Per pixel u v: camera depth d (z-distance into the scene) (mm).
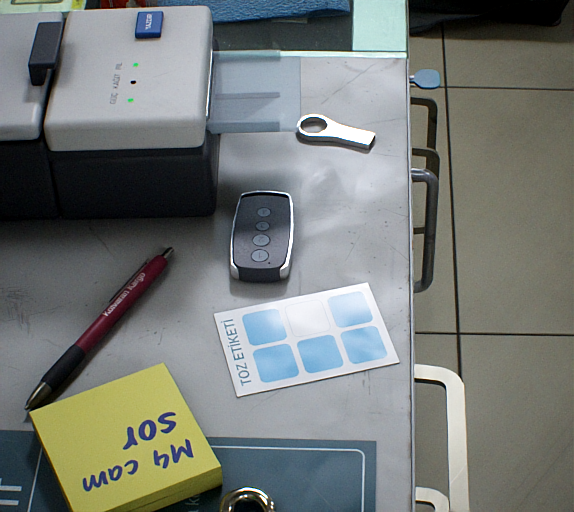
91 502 646
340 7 954
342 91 895
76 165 773
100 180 781
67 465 662
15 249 796
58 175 778
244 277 769
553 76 2445
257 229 786
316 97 891
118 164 772
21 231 807
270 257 769
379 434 692
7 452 689
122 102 765
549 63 2474
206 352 735
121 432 676
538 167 2267
